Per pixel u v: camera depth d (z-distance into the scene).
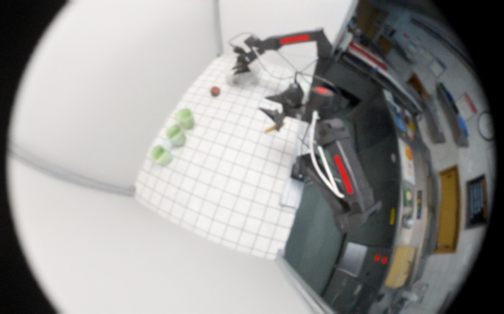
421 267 0.348
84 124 0.229
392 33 0.943
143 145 0.588
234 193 0.607
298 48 0.703
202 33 0.597
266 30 0.644
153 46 0.367
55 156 0.127
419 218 0.536
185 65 0.640
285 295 0.236
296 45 0.687
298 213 1.433
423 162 0.637
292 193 0.580
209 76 0.824
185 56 0.596
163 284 0.151
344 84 1.381
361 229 1.051
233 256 0.437
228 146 0.672
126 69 0.313
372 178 1.151
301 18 0.490
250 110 0.744
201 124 0.702
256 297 0.211
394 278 0.399
